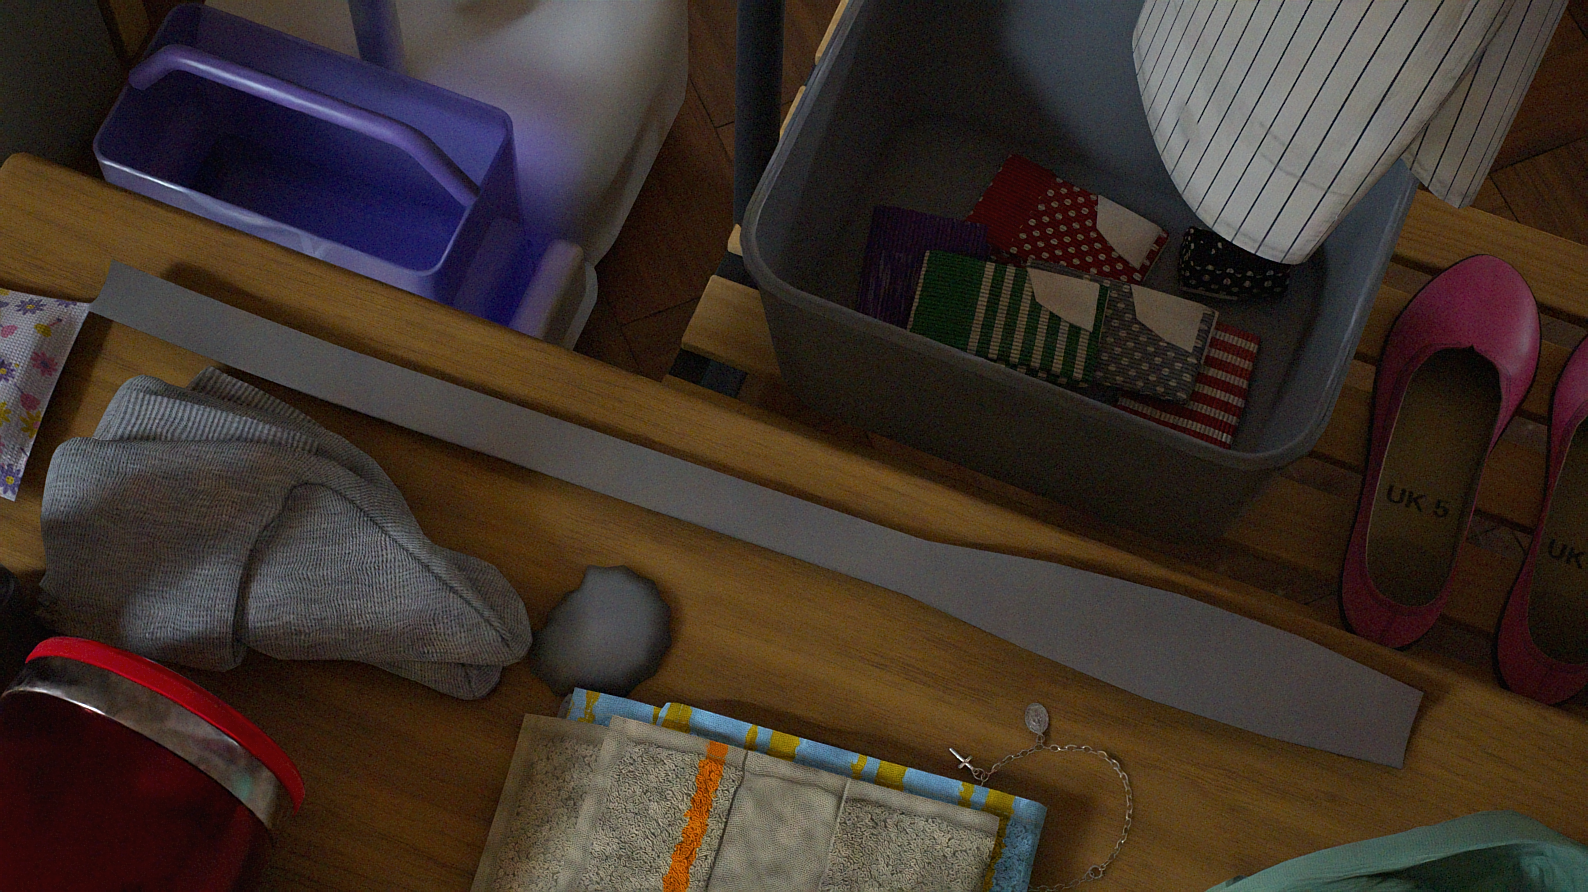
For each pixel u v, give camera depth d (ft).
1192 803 3.420
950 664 3.492
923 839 3.318
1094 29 4.934
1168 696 3.448
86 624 3.407
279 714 3.455
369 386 3.636
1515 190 5.901
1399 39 2.416
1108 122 5.137
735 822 3.325
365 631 3.390
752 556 3.549
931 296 5.020
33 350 3.597
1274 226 2.777
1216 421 5.000
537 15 5.281
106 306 3.633
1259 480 4.569
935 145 5.267
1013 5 4.968
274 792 3.158
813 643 3.501
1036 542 3.561
